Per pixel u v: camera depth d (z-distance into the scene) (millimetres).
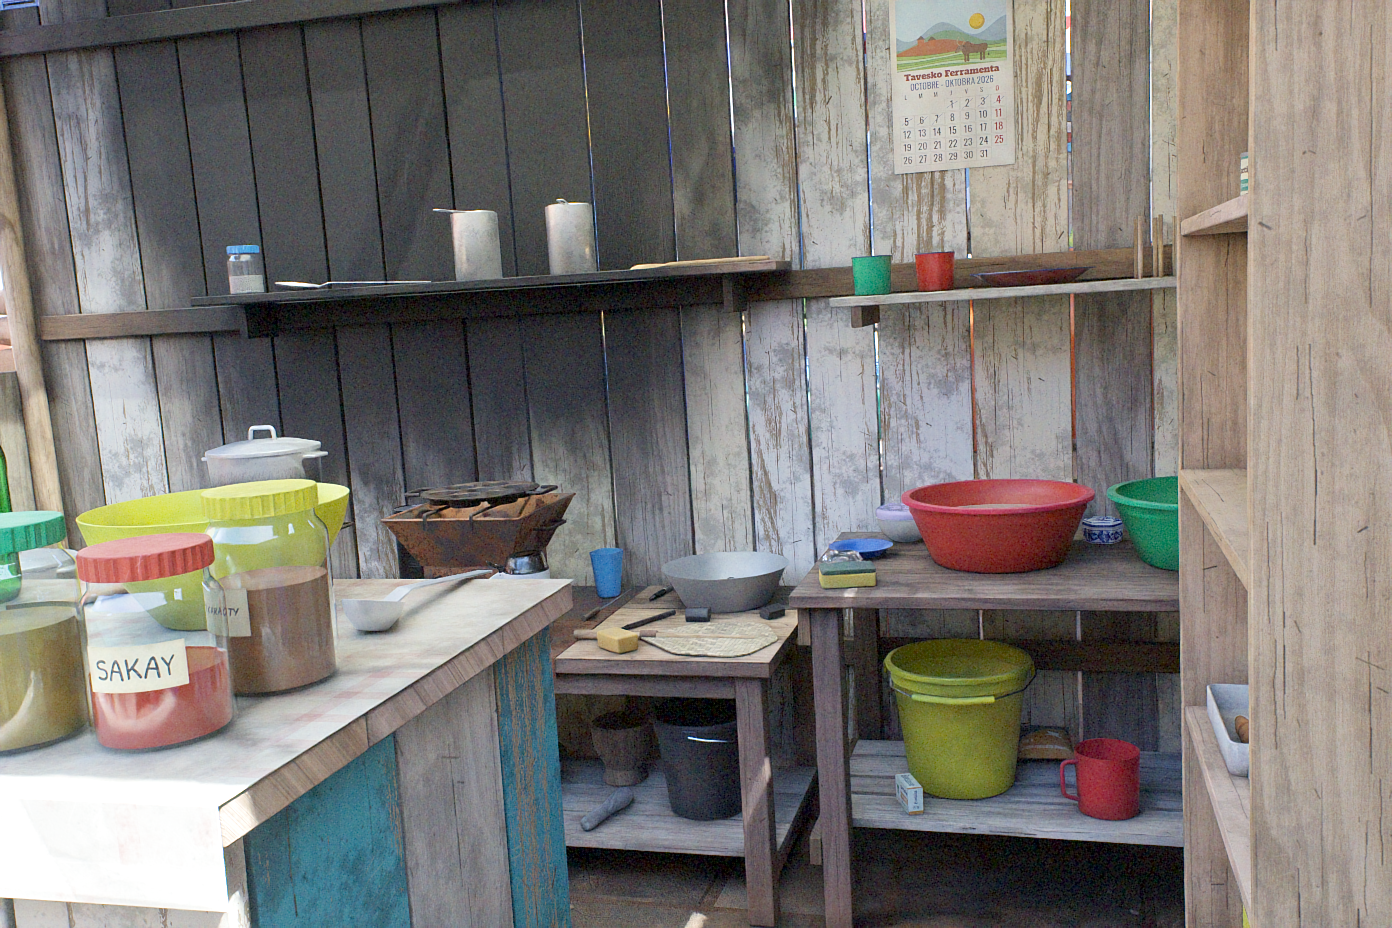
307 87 2909
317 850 803
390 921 888
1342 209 1132
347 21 2857
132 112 3035
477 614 1061
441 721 965
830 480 2718
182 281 3068
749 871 2272
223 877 681
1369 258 1132
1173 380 2507
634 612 2593
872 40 2563
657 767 2760
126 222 3084
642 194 2735
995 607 2067
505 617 1044
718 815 2458
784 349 2703
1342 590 1178
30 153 3125
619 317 2790
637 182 2734
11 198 3106
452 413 2931
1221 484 1711
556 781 1181
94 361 3167
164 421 3140
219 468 2630
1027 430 2594
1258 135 1141
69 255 3140
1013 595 2066
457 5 2783
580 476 2870
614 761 2652
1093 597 2026
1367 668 1182
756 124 2649
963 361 2608
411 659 935
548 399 2863
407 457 2979
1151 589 2054
